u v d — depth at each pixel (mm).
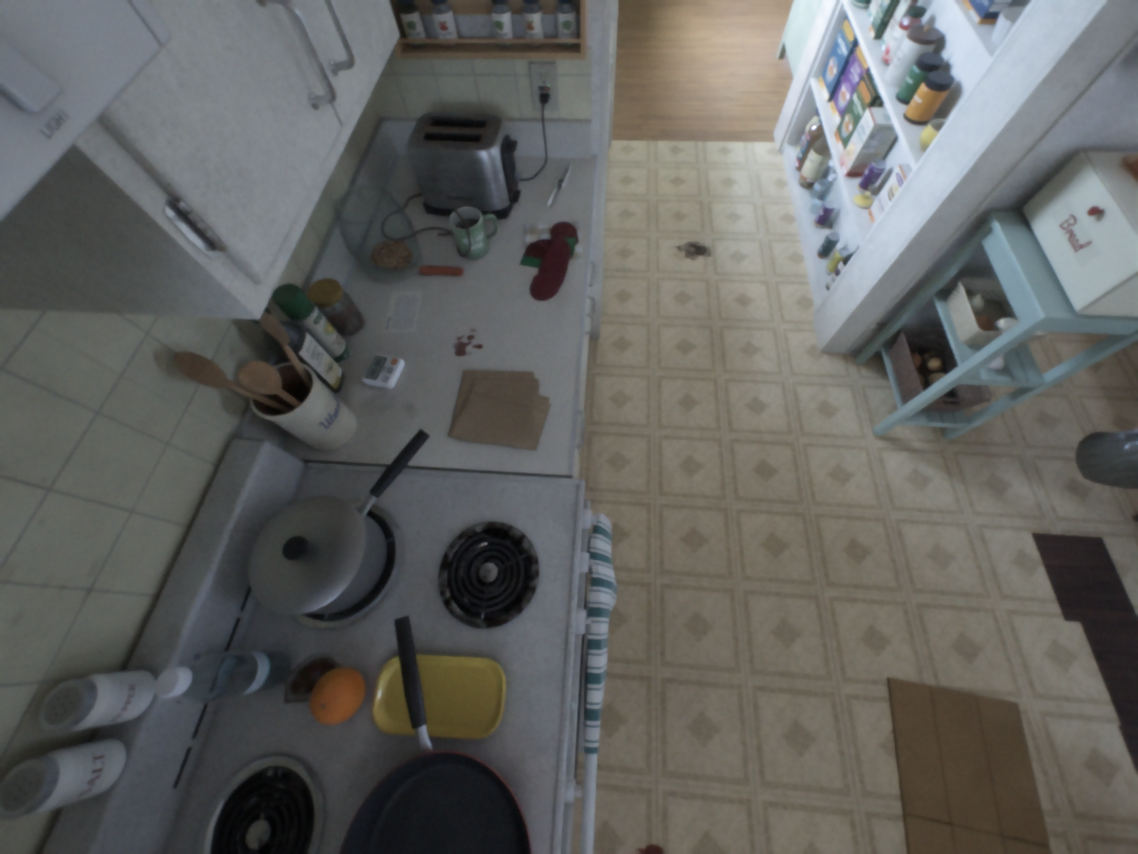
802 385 1973
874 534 1674
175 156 359
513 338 1011
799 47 2806
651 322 2157
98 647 601
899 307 1779
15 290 455
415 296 1077
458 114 1089
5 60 166
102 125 317
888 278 1621
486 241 1109
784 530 1691
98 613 599
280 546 692
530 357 986
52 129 185
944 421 1721
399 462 754
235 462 762
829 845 1285
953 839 1276
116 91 208
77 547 571
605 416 1935
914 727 1396
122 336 611
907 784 1334
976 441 1827
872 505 1723
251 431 829
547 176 1265
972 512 1698
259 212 447
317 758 670
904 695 1435
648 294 2237
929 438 1840
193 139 373
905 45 1598
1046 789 1325
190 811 646
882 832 1294
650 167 2685
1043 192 1246
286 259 505
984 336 1507
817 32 2246
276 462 806
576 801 1348
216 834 624
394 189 1262
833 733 1403
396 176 1288
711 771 1370
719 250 2358
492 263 1119
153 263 403
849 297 1819
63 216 360
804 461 1813
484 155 1030
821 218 2254
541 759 660
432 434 908
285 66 472
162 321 665
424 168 1073
